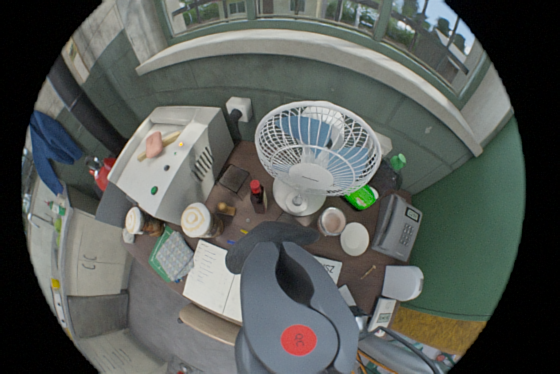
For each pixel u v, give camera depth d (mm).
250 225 450
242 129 535
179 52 238
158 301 857
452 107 160
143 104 500
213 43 219
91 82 275
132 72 301
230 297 351
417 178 398
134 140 379
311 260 109
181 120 385
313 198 456
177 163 312
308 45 194
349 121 349
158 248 407
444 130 195
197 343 718
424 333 269
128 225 297
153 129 435
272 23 250
